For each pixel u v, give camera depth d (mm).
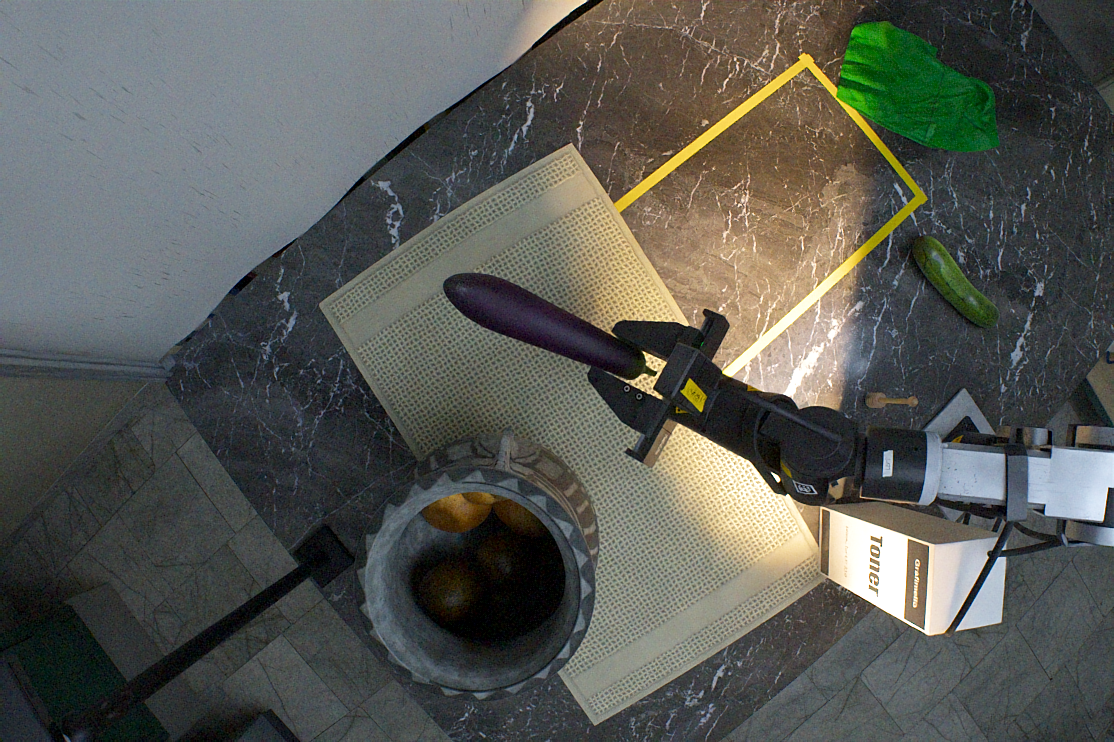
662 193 809
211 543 1674
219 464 1682
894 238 809
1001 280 808
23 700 270
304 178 700
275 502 794
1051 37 823
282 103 564
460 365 798
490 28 701
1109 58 1741
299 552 779
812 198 810
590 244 804
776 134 813
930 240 766
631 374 611
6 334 501
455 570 683
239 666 1661
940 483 437
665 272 806
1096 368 1396
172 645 1662
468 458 643
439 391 797
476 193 808
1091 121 818
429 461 666
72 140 394
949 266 761
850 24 820
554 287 802
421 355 798
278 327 802
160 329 729
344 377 800
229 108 509
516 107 813
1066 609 1673
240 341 801
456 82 764
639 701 786
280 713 1657
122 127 425
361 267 805
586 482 793
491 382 797
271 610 1668
